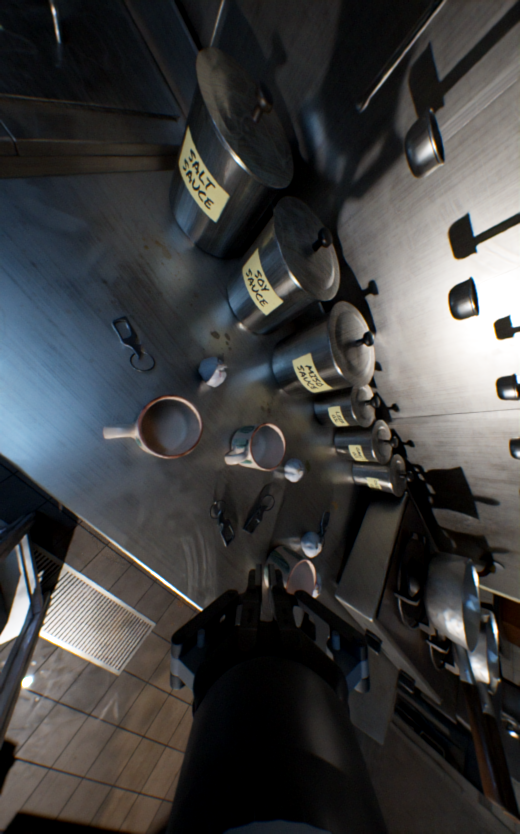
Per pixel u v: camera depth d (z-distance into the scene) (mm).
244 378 440
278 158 311
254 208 339
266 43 317
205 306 401
